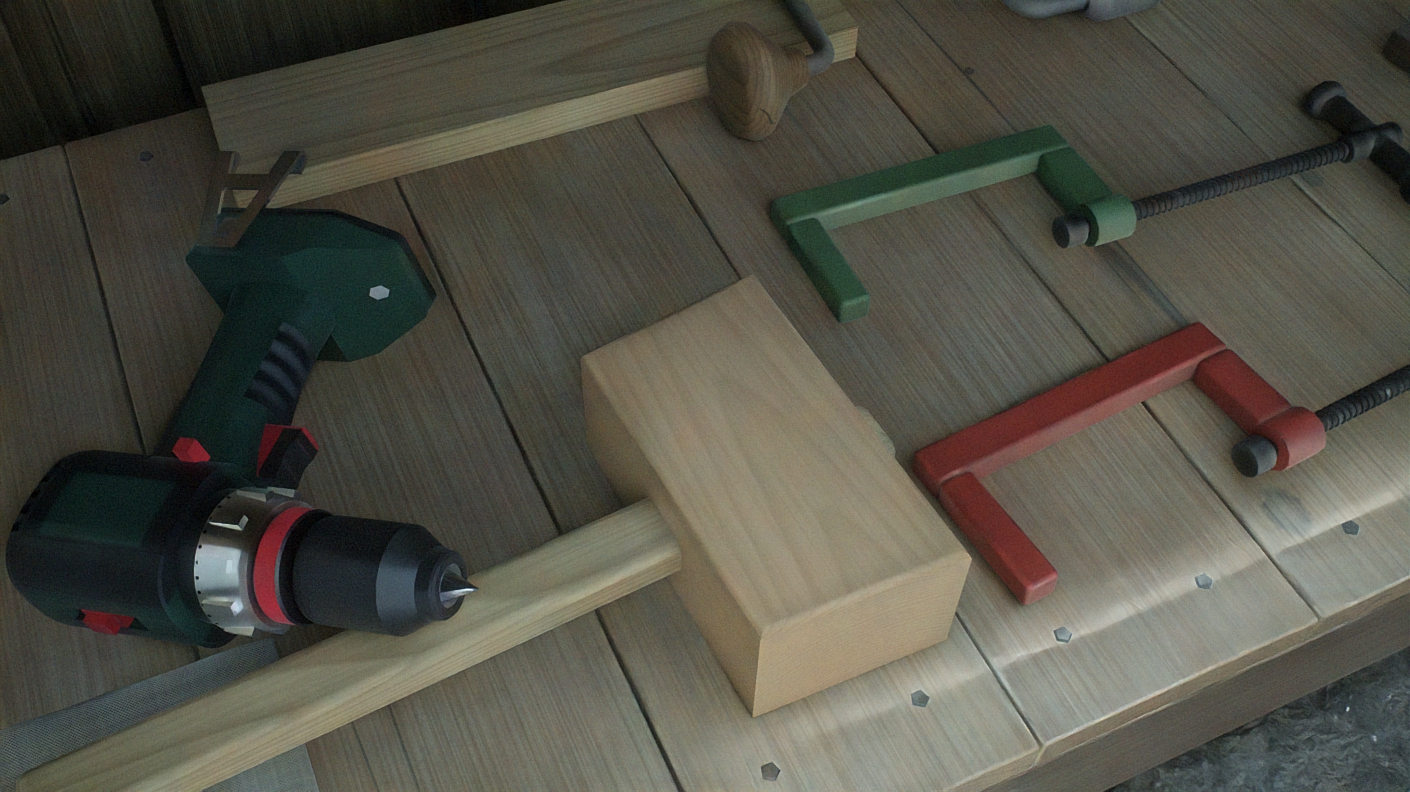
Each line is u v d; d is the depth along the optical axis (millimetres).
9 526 653
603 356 624
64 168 803
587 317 738
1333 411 683
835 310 727
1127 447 690
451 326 733
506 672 610
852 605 551
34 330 727
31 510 583
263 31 896
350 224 655
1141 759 679
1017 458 677
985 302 749
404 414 697
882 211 782
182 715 543
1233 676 641
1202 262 769
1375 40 893
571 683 607
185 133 823
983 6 909
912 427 696
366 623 540
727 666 599
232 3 872
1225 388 691
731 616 564
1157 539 657
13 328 728
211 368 636
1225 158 821
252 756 543
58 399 699
